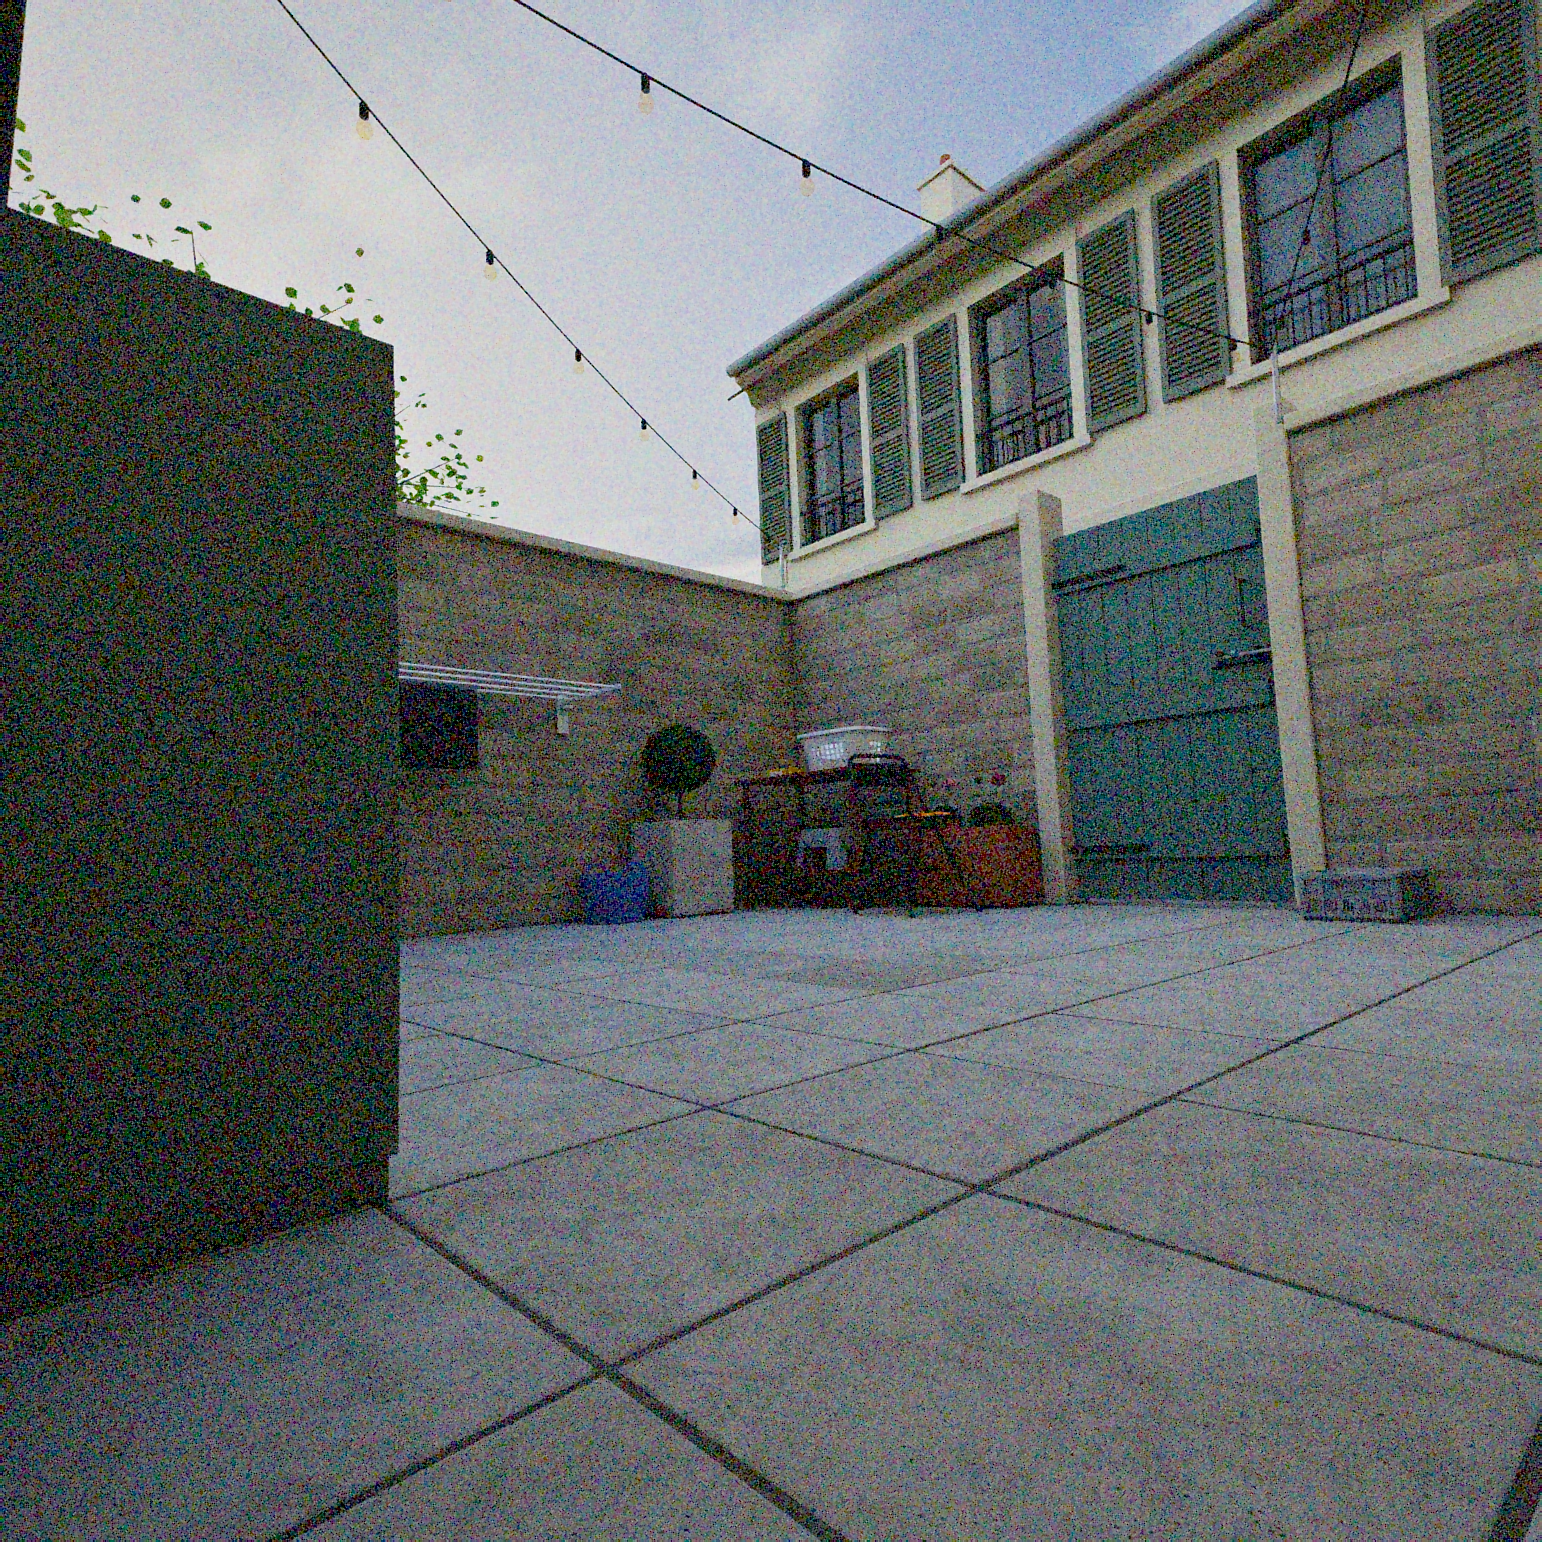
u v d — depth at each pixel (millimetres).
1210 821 4009
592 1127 1095
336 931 883
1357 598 3581
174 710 813
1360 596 3574
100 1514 488
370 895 907
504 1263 743
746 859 5241
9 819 734
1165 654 4178
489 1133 1093
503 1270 731
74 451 785
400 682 4032
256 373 886
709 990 2135
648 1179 913
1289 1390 542
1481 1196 815
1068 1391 544
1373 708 3528
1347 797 3583
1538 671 3188
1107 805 4360
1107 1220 780
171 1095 786
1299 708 3694
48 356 781
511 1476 492
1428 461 3436
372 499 947
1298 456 3752
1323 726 3650
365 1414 554
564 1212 840
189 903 806
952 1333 609
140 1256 767
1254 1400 533
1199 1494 462
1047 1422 517
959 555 4976
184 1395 588
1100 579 4398
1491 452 3304
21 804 739
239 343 879
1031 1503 458
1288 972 2092
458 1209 861
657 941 3417
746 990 2110
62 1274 735
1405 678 3458
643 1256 742
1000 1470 481
